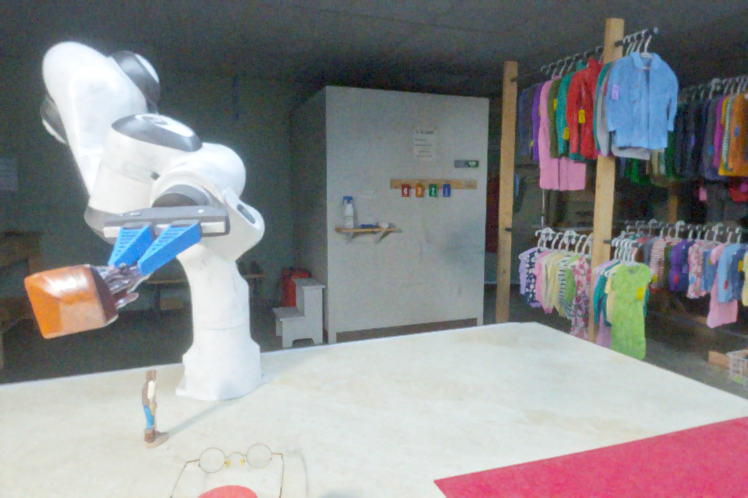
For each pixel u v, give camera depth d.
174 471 0.727
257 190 5.147
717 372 3.481
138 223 0.506
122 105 0.773
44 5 3.122
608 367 1.154
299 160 4.868
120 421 0.884
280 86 5.111
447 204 4.332
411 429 0.852
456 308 4.487
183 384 1.025
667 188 7.231
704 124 3.430
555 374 1.109
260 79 5.033
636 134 2.454
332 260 4.013
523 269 3.167
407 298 4.297
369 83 5.320
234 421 0.882
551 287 2.940
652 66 2.407
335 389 1.023
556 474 0.712
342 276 4.059
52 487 0.690
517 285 6.469
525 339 1.369
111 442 0.811
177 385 1.045
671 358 3.766
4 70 4.280
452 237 4.388
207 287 0.949
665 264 3.880
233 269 0.958
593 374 1.110
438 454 0.772
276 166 5.188
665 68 2.444
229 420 0.886
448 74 4.902
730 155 3.291
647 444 0.797
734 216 4.428
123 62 0.906
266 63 4.490
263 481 0.701
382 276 4.188
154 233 0.513
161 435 0.818
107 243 4.708
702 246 3.636
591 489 0.677
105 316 0.344
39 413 0.917
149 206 0.649
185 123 4.830
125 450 0.786
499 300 3.561
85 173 0.719
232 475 0.716
